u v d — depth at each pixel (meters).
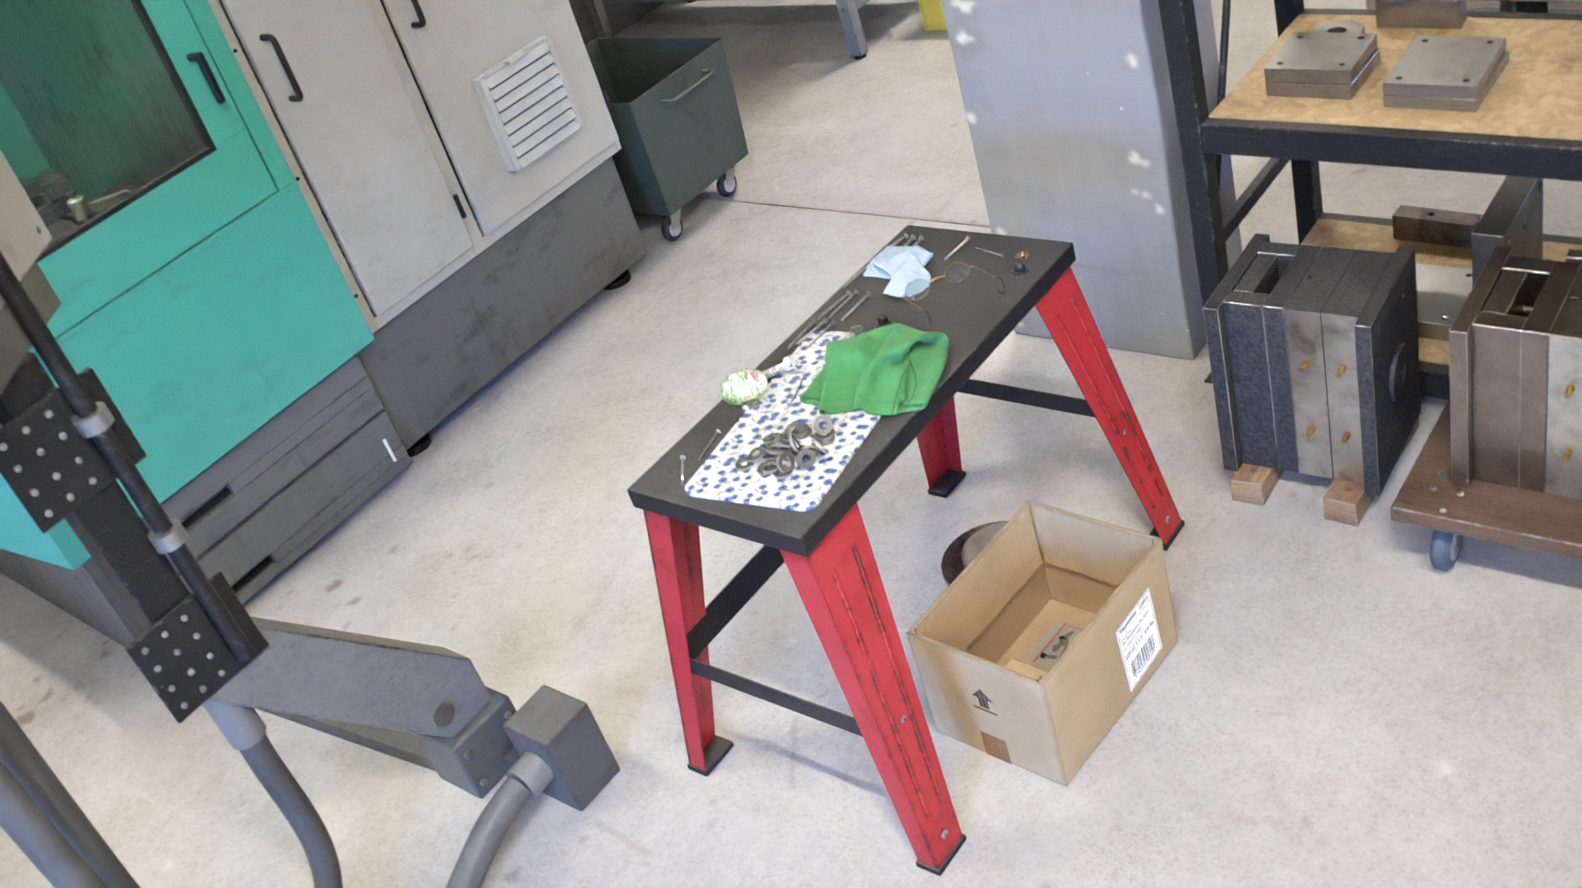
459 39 3.301
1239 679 2.251
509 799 2.325
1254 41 4.114
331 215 3.126
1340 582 2.353
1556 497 2.158
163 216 2.816
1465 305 2.118
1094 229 2.902
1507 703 2.065
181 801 2.707
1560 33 2.465
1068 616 2.463
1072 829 2.112
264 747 2.166
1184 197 2.792
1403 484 2.278
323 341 3.152
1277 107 2.521
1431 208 2.884
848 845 2.203
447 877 2.371
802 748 2.393
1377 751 2.066
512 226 3.540
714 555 2.875
